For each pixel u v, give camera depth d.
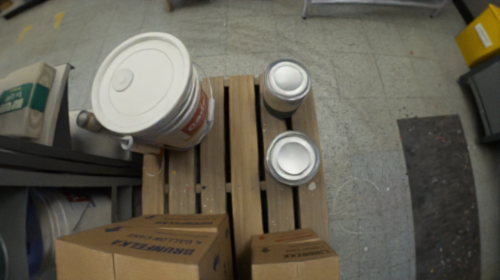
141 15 1.111
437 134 0.909
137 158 0.790
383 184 0.844
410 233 0.774
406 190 0.835
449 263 0.706
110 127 0.395
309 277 0.398
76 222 0.454
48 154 0.353
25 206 0.268
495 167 0.865
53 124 0.394
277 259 0.429
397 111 0.951
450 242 0.739
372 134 0.912
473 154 0.889
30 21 1.167
